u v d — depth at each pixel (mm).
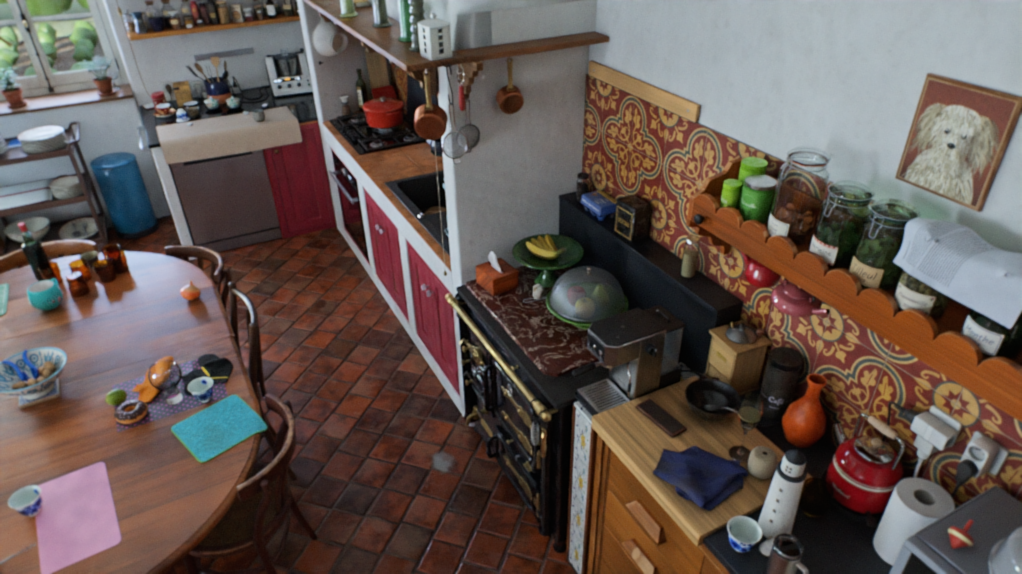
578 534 2617
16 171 4882
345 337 4109
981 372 1416
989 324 1448
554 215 3051
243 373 2650
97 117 4953
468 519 2986
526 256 2887
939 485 1806
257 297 4488
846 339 1950
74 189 4697
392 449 3341
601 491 2369
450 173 2733
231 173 4745
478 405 3225
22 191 4739
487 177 2791
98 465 2257
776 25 1891
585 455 2364
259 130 4664
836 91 1779
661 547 2092
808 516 1880
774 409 2165
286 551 2864
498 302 2835
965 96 1483
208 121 4770
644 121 2510
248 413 2451
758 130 2050
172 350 2773
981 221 1538
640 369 2203
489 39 2465
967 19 1452
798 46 1846
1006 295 1350
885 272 1625
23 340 2843
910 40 1572
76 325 2928
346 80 4765
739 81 2065
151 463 2263
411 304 3863
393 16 2900
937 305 1535
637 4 2388
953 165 1547
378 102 4463
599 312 2532
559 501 2633
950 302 1618
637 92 2487
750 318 2285
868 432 1970
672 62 2308
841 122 1790
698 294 2330
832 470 1893
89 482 2196
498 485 3143
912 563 1518
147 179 5310
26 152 4544
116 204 5019
